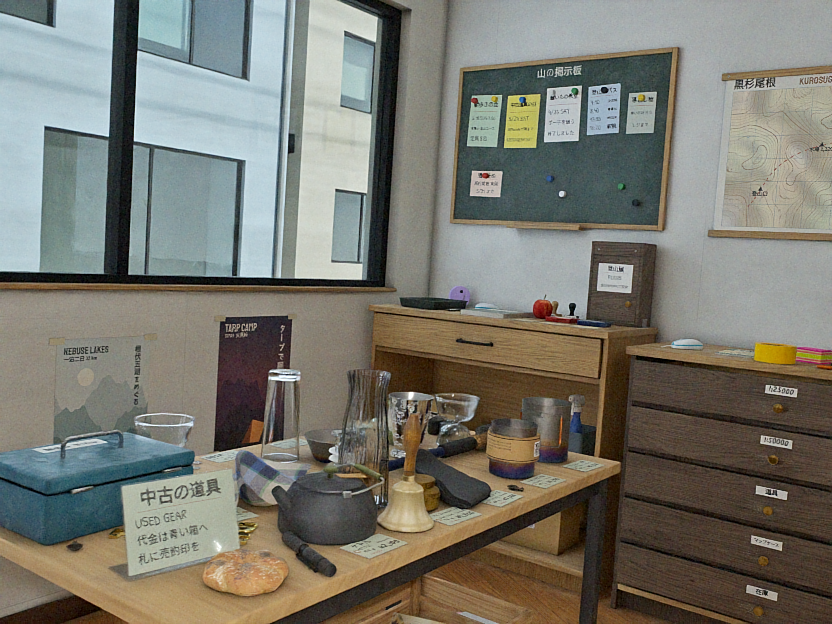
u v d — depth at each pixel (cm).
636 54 304.9
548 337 280.0
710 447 248.5
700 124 293.5
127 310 243.5
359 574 100.8
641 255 292.2
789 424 235.2
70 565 96.0
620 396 281.5
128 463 110.2
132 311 244.8
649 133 303.1
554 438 160.1
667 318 301.7
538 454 149.0
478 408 325.6
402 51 340.0
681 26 296.9
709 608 249.4
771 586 238.8
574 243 323.1
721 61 288.8
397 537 112.7
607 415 274.0
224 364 274.8
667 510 256.6
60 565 95.8
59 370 227.8
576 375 276.7
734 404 244.1
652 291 301.8
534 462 149.6
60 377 228.3
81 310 231.6
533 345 283.4
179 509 98.2
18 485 112.4
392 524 115.4
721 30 288.6
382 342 322.7
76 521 104.2
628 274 295.0
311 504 108.4
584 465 159.9
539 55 330.7
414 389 351.2
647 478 260.2
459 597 177.5
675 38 298.2
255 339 284.9
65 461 108.9
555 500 147.9
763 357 241.3
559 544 290.7
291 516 108.8
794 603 235.2
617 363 276.7
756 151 281.9
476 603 175.0
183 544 97.8
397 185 342.7
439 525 118.9
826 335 270.4
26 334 219.5
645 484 260.6
